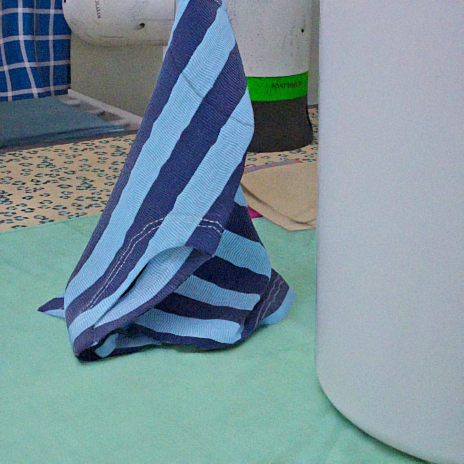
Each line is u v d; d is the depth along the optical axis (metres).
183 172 0.803
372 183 0.634
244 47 1.317
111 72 2.635
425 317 0.633
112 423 0.715
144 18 1.288
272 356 0.814
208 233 0.799
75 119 2.137
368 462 0.678
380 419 0.680
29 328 0.851
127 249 0.829
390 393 0.667
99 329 0.801
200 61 0.795
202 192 0.802
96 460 0.672
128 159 0.834
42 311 0.879
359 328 0.675
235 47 0.809
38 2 1.799
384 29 0.597
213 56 0.797
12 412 0.726
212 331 0.816
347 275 0.675
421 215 0.614
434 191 0.604
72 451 0.682
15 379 0.770
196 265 0.804
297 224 1.092
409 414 0.662
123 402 0.742
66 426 0.710
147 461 0.673
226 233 0.866
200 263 0.803
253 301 0.859
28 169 1.260
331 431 0.712
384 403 0.673
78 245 1.027
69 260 0.990
